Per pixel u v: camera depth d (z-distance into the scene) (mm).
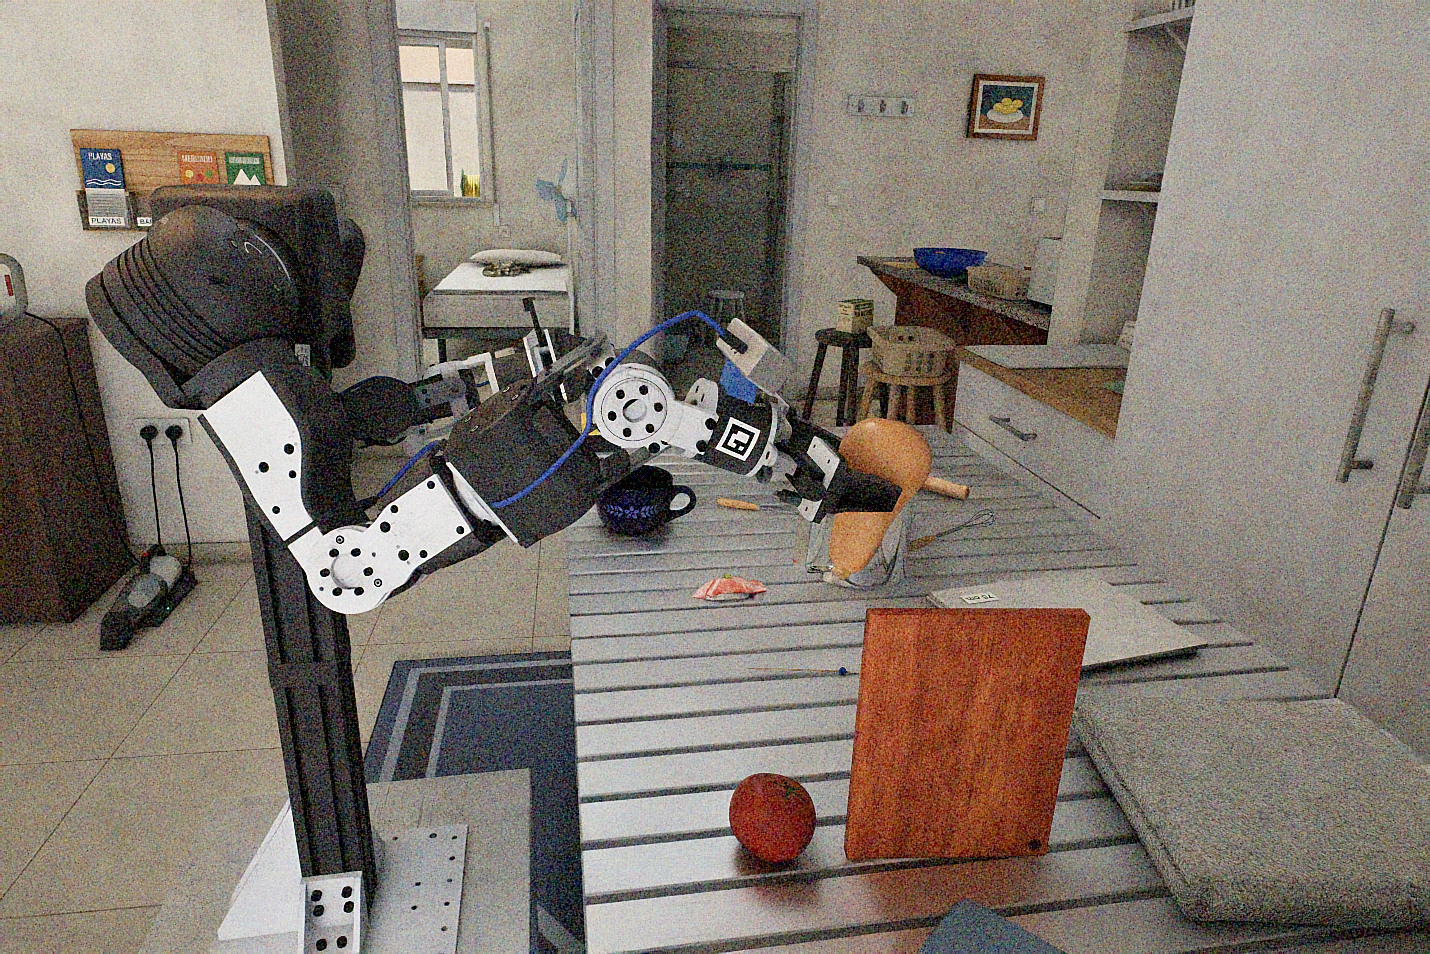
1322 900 603
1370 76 1023
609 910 611
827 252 4948
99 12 2384
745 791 650
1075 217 2207
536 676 2320
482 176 6891
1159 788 687
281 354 612
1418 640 980
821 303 5039
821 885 638
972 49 4709
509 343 6544
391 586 588
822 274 4985
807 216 4867
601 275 3868
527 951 950
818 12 4537
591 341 578
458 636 2514
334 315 776
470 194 9409
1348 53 1051
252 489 597
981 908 606
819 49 4595
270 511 598
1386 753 738
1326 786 696
